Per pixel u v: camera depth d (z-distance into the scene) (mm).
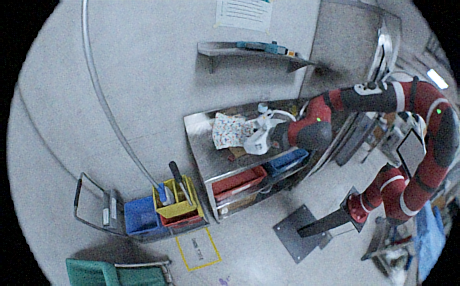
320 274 726
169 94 554
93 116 377
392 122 1884
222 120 653
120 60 315
